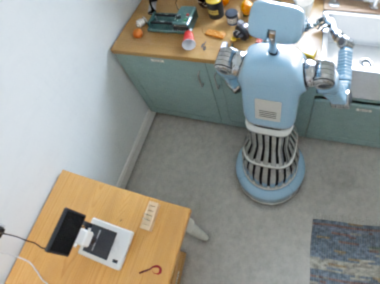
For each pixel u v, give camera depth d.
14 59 1.160
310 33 1.587
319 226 1.765
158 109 2.348
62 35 1.412
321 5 1.711
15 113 1.194
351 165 1.967
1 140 1.137
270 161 1.496
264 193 1.740
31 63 1.249
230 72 1.153
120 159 2.079
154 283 1.092
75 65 1.533
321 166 2.005
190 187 2.078
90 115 1.705
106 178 1.927
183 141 2.318
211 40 1.679
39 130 1.335
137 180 2.174
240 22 1.691
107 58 1.803
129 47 1.765
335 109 1.667
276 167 1.478
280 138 1.277
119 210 1.303
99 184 1.399
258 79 1.035
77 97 1.578
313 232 1.751
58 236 0.935
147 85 2.068
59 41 1.398
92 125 1.733
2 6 1.072
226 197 1.991
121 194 1.350
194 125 2.391
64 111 1.490
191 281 1.695
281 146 1.348
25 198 1.280
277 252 1.720
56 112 1.434
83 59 1.589
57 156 1.468
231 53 1.142
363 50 1.737
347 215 1.774
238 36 1.570
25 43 1.204
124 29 1.882
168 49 1.694
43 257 1.213
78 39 1.529
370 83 1.441
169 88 2.013
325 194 1.883
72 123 1.559
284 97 1.058
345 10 1.641
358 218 1.750
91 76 1.675
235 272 1.689
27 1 1.182
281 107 1.108
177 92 2.029
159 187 2.114
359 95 1.550
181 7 1.763
